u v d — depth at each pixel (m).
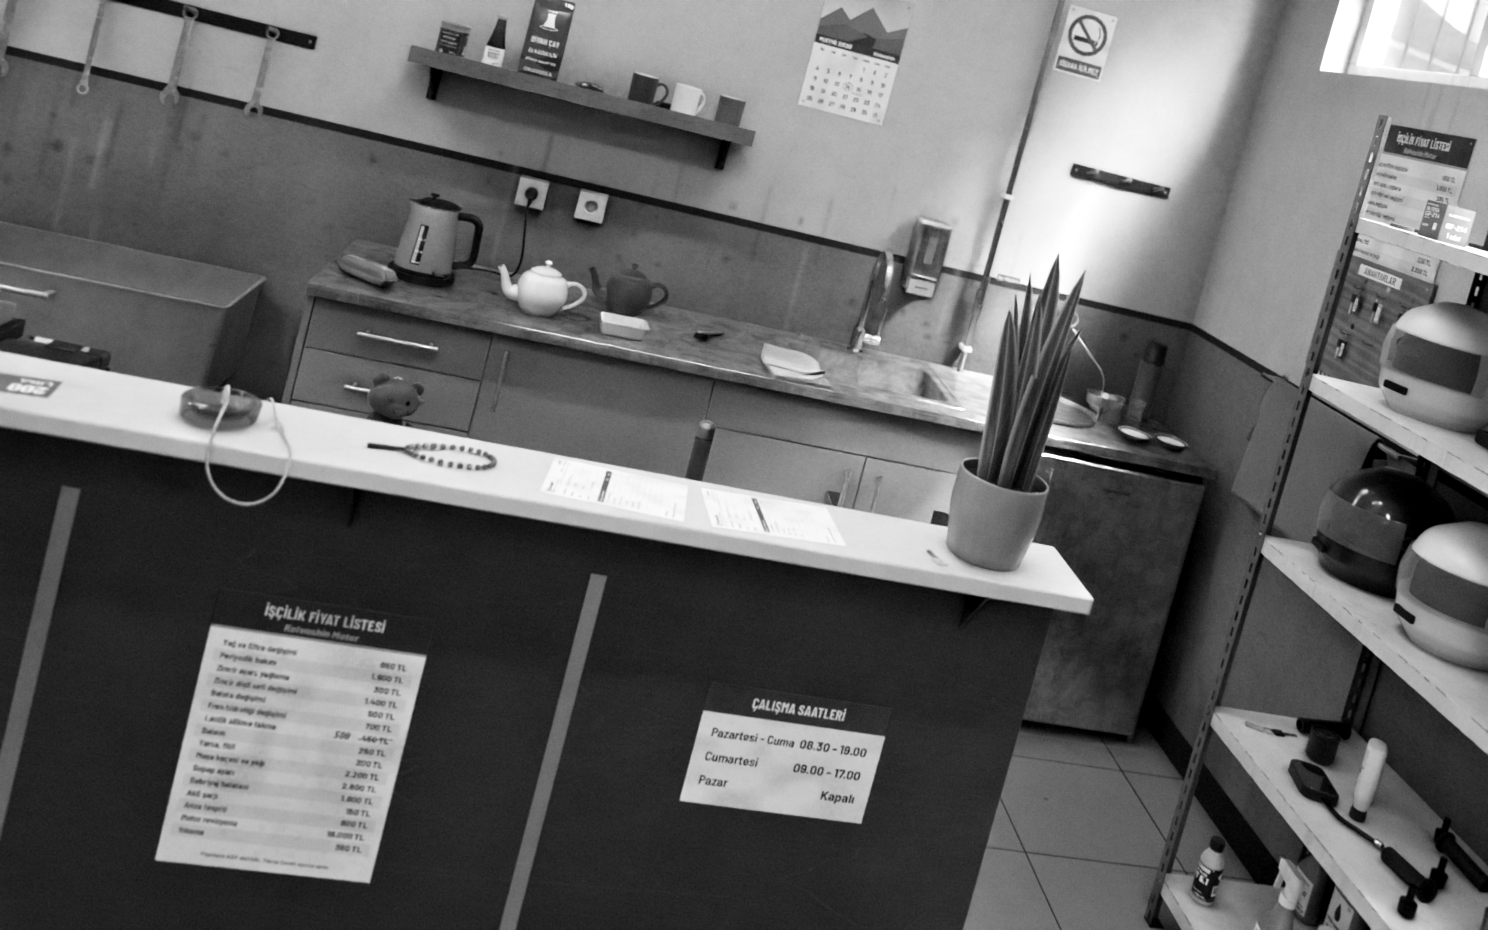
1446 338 2.726
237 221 3.790
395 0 3.809
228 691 1.867
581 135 3.966
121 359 3.391
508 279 3.529
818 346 4.076
